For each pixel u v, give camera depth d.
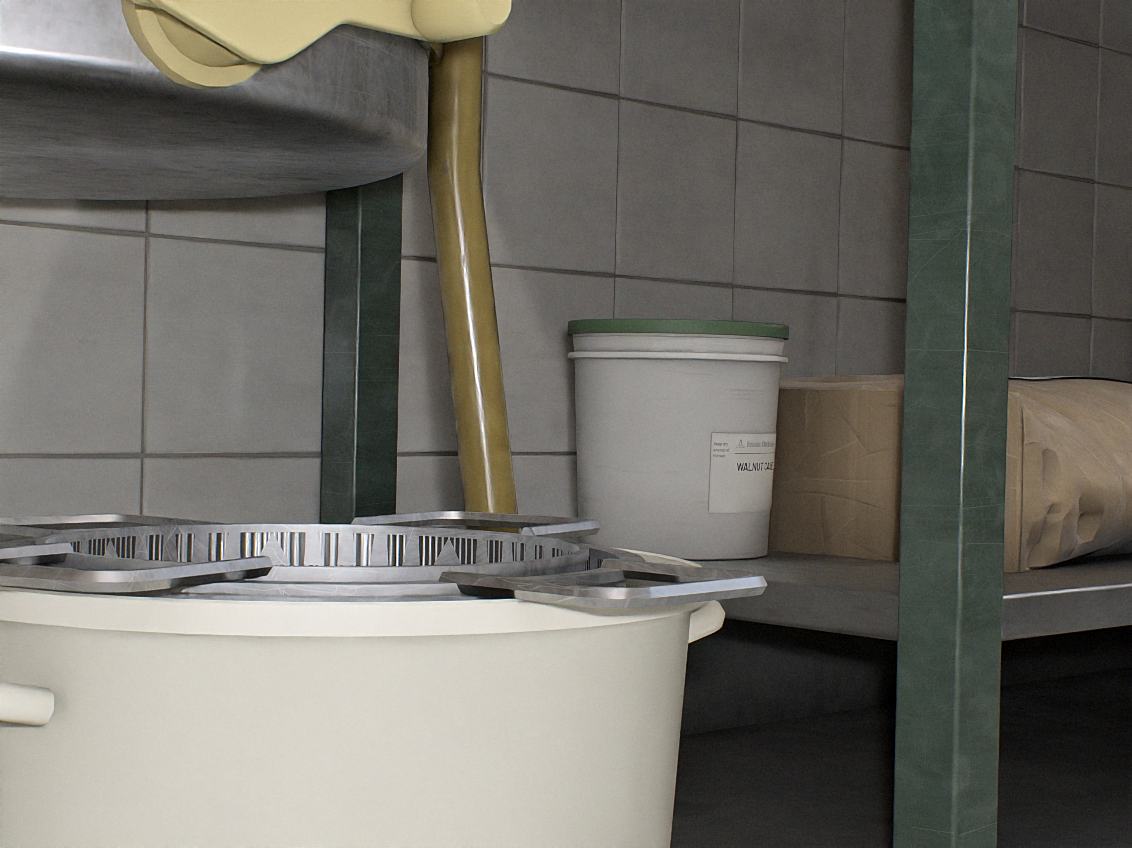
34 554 0.537
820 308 1.820
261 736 0.489
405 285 1.469
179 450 1.334
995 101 0.974
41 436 1.261
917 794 0.983
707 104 1.702
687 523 1.178
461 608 0.494
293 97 0.693
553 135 1.573
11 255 1.243
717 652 1.726
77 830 0.501
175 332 1.329
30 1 0.624
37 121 0.723
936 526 0.976
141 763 0.493
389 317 1.352
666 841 0.583
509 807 0.511
